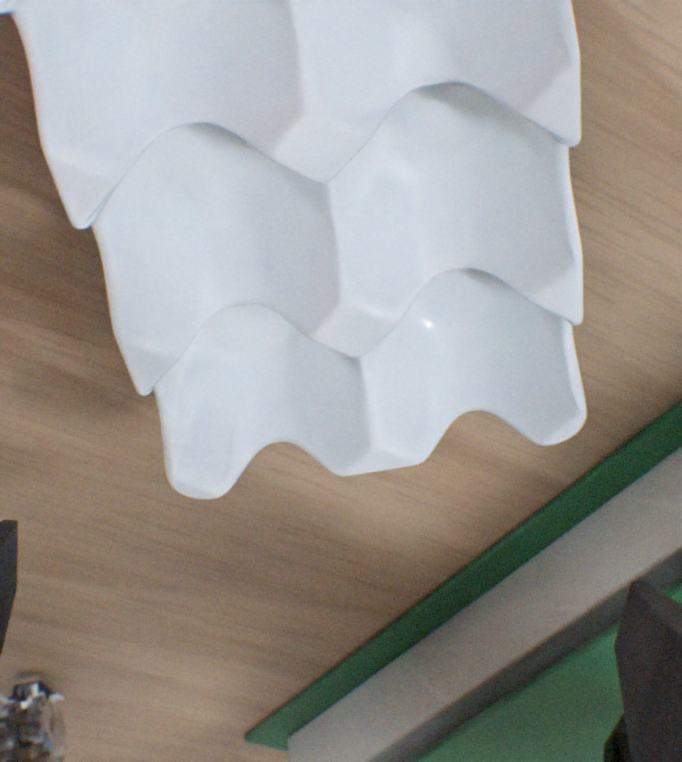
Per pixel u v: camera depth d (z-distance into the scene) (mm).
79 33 261
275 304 302
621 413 385
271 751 520
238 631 453
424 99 291
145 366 299
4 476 381
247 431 342
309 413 340
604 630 378
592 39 290
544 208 291
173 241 303
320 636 460
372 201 298
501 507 414
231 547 417
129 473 385
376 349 329
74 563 416
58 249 320
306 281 296
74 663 459
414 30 266
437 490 404
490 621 436
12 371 350
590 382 374
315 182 286
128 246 295
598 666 388
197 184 303
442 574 438
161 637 452
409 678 459
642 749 163
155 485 390
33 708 456
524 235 295
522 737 417
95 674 466
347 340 299
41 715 455
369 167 298
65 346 345
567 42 249
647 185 322
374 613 452
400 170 303
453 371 343
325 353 336
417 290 300
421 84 265
